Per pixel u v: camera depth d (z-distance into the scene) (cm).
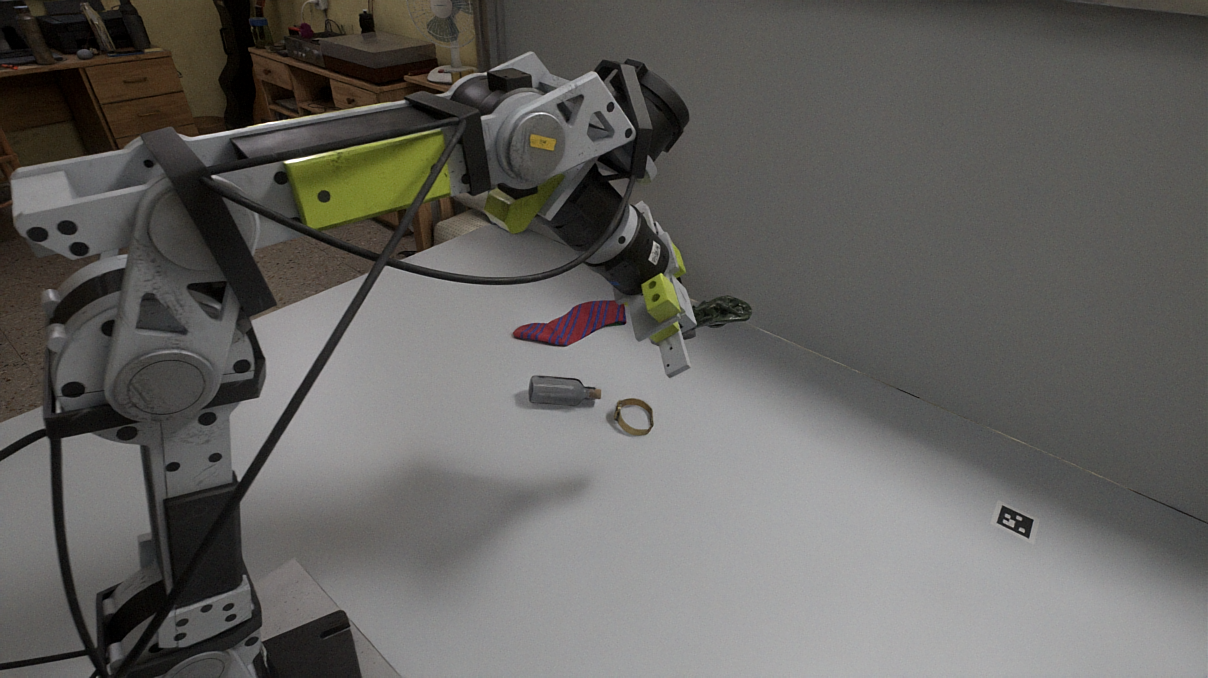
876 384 93.4
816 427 85.1
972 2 66.7
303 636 56.0
